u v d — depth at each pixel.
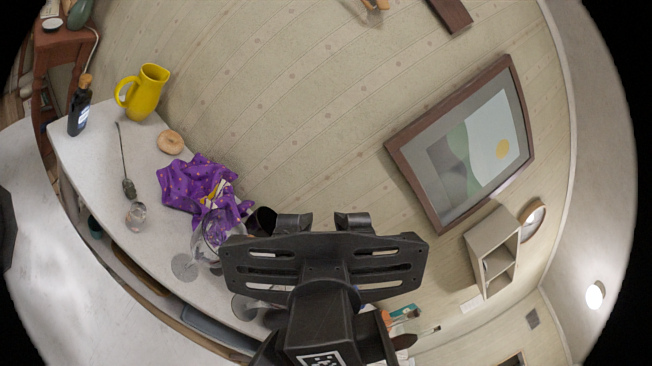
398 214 0.607
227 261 0.130
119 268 0.454
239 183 0.587
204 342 0.759
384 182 0.556
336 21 0.361
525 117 0.373
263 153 0.536
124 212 0.273
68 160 0.180
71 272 0.147
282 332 0.083
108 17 0.268
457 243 0.667
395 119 0.467
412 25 0.343
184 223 0.392
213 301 0.336
